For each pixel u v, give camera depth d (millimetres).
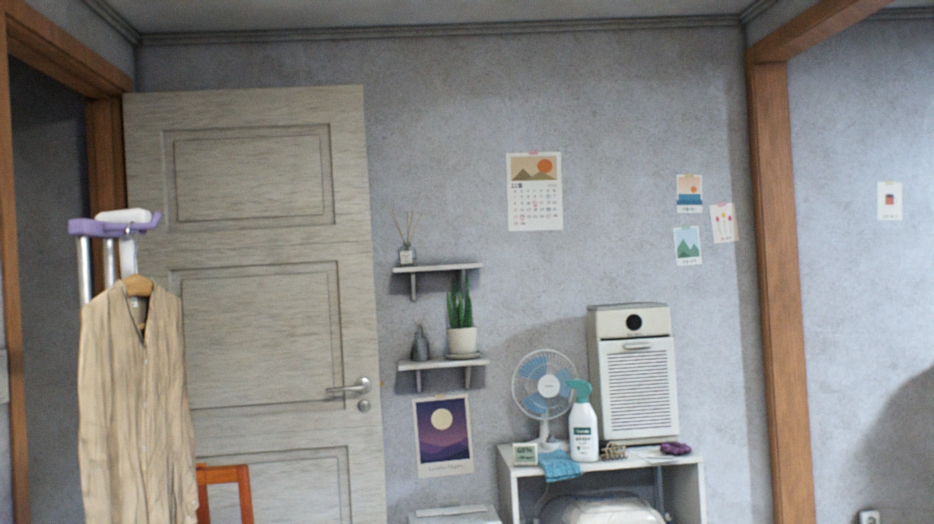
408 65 2962
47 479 2832
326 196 2741
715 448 3028
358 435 2725
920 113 3119
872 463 3077
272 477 2702
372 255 2743
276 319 2713
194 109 2702
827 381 3069
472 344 2816
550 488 2975
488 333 2967
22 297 2837
